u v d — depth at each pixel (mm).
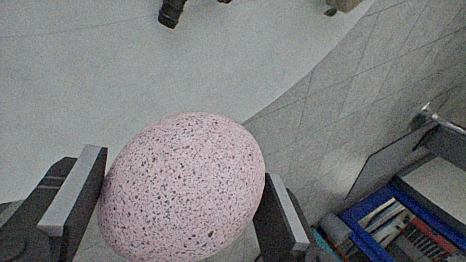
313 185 2240
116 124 242
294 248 92
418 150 3434
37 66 184
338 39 337
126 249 99
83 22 181
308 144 1705
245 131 105
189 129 95
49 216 71
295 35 292
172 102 259
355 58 1367
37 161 226
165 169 88
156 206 87
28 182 234
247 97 313
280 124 1382
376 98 1808
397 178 3626
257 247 2466
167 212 86
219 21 233
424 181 3558
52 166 90
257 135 1331
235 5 231
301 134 1572
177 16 195
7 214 871
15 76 183
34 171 230
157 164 88
